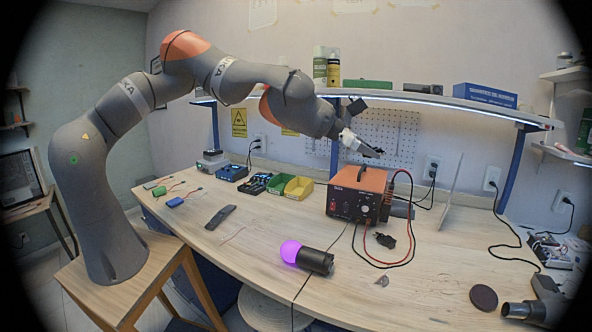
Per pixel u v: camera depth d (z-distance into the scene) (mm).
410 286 370
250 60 1083
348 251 515
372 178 692
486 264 369
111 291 305
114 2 1121
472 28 512
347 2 737
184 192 841
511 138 549
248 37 1045
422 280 380
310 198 833
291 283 409
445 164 743
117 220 382
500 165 602
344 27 788
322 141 987
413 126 759
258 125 1180
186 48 420
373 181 665
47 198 790
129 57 1624
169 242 552
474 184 688
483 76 556
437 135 733
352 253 506
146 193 796
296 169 1087
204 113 1408
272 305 594
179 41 412
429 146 763
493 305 239
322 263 417
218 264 468
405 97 534
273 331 491
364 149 442
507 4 382
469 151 672
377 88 610
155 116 1893
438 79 666
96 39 1181
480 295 277
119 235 378
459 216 630
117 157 1765
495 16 434
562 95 357
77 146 257
